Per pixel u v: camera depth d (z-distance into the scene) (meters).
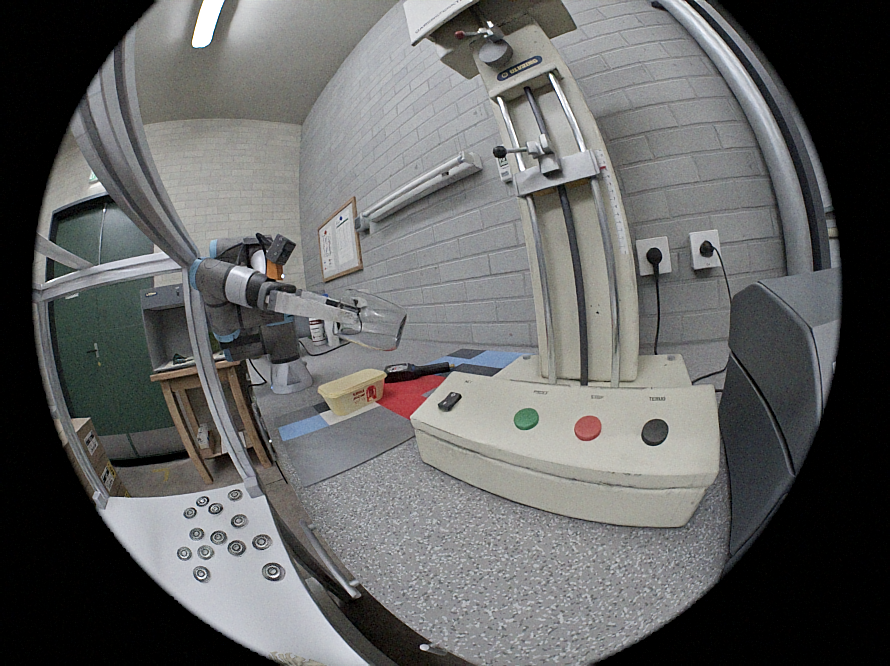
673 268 0.406
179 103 0.867
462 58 0.373
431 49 0.781
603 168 0.240
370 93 1.126
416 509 0.192
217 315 0.327
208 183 1.425
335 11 0.821
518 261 0.706
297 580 0.143
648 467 0.101
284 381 0.557
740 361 0.112
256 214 1.790
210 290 0.296
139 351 0.970
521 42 0.262
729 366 0.138
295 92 1.551
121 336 0.828
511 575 0.095
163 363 0.964
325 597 0.273
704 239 0.313
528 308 0.702
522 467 0.175
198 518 0.180
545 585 0.075
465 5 0.225
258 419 0.533
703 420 0.097
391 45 0.957
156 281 1.097
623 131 0.423
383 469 0.266
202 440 0.973
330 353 1.007
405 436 0.342
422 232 0.967
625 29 0.275
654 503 0.086
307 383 0.602
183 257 0.275
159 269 0.284
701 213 0.329
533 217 0.302
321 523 0.163
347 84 1.318
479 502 0.193
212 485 0.848
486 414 0.235
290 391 0.558
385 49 0.996
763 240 0.196
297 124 2.031
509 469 0.182
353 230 1.328
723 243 0.296
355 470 0.264
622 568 0.059
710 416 0.094
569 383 0.308
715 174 0.273
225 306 0.334
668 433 0.113
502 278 0.752
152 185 0.112
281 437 0.334
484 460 0.202
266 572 0.134
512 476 0.180
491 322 0.799
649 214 0.431
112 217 0.721
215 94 1.071
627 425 0.145
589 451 0.144
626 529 0.096
